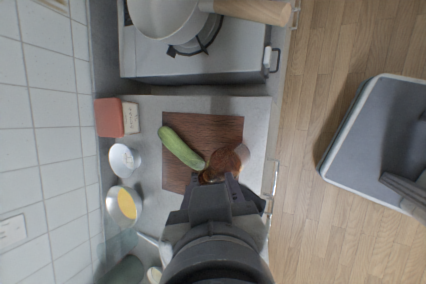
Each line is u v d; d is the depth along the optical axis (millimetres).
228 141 406
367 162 756
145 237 578
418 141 678
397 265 940
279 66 494
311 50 964
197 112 434
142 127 524
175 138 433
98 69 506
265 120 366
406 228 901
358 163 770
